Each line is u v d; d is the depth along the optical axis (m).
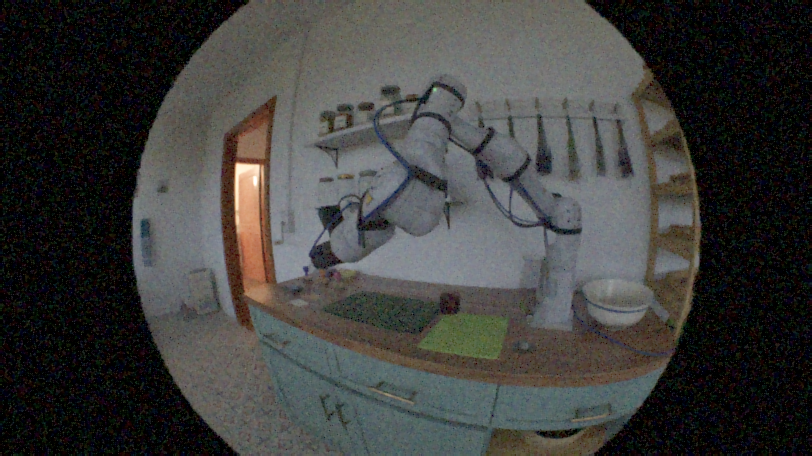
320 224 1.353
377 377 0.585
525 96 0.832
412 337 0.600
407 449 0.585
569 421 0.326
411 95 0.910
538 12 0.702
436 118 0.391
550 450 0.458
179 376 0.822
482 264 0.988
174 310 1.920
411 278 1.133
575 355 0.419
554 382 0.371
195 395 0.765
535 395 0.401
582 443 0.410
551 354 0.449
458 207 1.009
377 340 0.583
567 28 0.661
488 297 0.857
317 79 1.296
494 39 0.837
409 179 0.299
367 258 1.229
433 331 0.623
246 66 1.606
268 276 3.746
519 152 0.510
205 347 1.485
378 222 0.336
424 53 0.988
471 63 0.904
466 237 1.007
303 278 1.105
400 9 1.004
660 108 0.508
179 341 1.350
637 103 0.563
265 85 1.586
